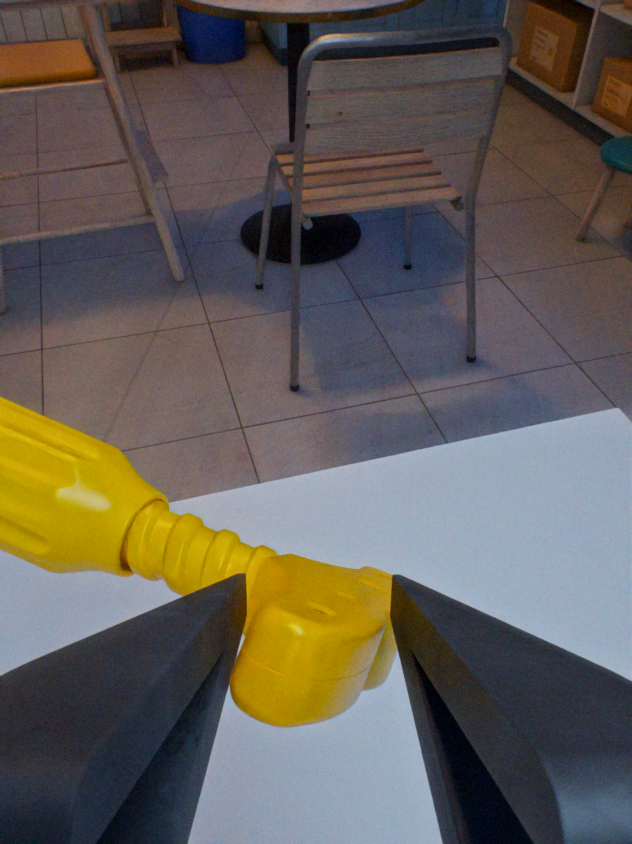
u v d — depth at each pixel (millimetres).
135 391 1786
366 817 387
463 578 500
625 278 2196
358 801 393
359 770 405
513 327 2002
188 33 3624
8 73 1776
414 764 407
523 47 3337
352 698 132
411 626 124
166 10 3767
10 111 3187
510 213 2509
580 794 66
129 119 1855
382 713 429
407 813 389
